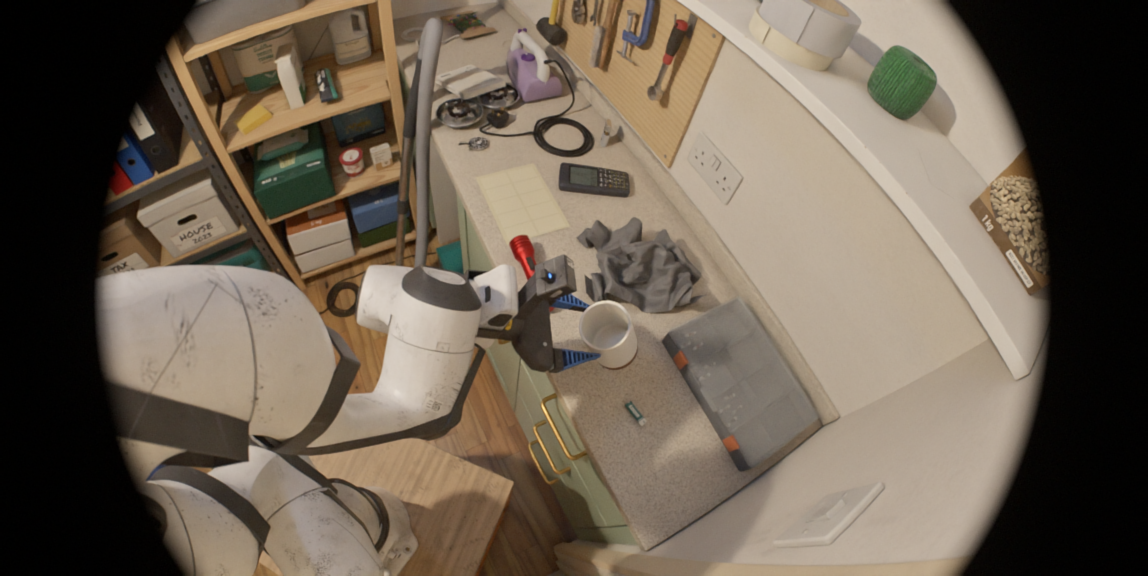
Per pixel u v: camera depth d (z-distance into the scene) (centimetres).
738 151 81.4
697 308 91.0
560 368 60.9
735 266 92.2
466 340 44.8
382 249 181.4
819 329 77.6
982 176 40.9
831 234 68.4
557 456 110.5
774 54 42.3
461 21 134.7
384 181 151.3
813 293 76.5
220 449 17.6
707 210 96.5
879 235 59.5
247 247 143.2
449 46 128.4
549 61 105.6
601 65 104.6
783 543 34.1
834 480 43.9
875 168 35.9
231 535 26.3
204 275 19.5
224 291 19.8
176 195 105.5
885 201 56.5
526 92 113.0
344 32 118.6
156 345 15.0
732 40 45.2
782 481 60.5
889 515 26.0
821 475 49.6
